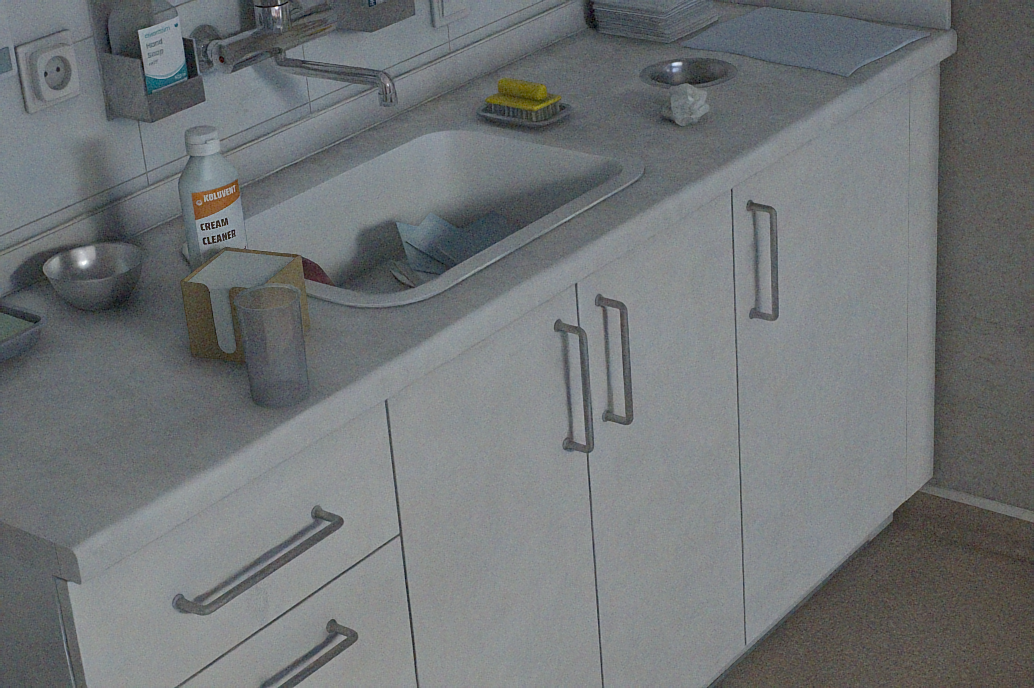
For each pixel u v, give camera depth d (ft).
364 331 7.256
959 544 11.084
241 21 8.533
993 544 11.020
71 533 6.087
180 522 6.318
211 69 8.408
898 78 9.596
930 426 10.955
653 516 8.791
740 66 9.714
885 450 10.546
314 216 8.606
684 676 9.316
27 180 7.800
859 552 11.084
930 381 10.832
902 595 10.668
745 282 9.006
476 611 7.862
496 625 7.993
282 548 6.860
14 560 6.228
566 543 8.277
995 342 10.552
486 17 9.844
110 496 6.279
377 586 7.325
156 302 7.636
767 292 9.186
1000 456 10.806
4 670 6.531
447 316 7.321
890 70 9.526
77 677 6.276
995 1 9.811
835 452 10.083
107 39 7.955
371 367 6.980
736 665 10.196
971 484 10.993
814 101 9.167
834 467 10.109
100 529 6.096
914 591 10.694
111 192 8.153
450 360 7.392
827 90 9.292
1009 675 9.956
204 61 8.338
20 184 7.777
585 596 8.481
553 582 8.260
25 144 7.756
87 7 7.859
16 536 6.166
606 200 8.247
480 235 8.685
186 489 6.315
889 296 10.202
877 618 10.490
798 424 9.701
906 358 10.516
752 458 9.402
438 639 7.698
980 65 9.992
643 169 8.492
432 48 9.567
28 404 6.917
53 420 6.791
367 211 8.856
